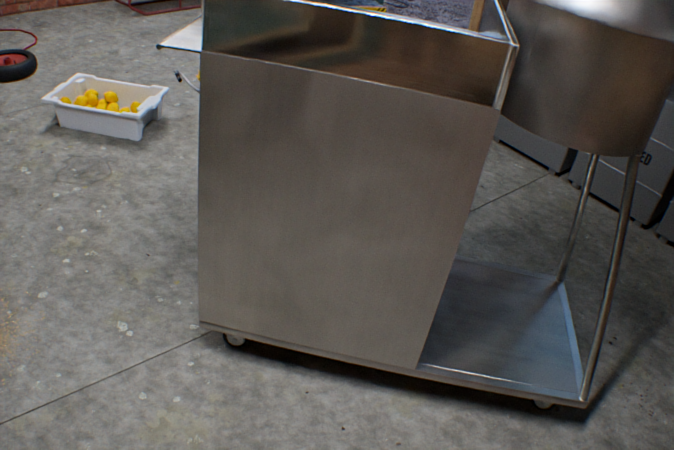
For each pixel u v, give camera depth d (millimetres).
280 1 1046
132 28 3876
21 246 1896
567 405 1507
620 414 1631
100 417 1410
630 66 1052
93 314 1699
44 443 1316
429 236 1278
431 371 1526
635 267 2293
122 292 1796
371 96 1121
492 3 1348
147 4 4401
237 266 1431
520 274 1927
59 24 3820
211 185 1309
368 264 1353
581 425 1585
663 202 2538
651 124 1169
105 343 1615
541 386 1522
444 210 1234
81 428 1372
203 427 1440
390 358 1516
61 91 2629
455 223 1247
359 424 1516
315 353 1556
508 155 2978
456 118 1113
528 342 1660
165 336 1675
